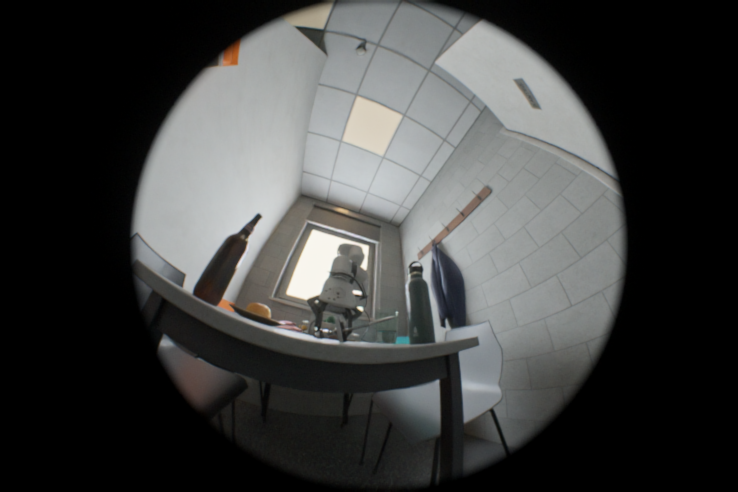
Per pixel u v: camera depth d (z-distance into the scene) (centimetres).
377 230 223.8
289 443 24.4
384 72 81.5
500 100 45.0
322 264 163.9
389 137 139.5
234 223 73.0
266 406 43.2
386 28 42.9
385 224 247.2
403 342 102.3
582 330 17.7
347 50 61.2
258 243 116.2
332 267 44.8
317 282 147.8
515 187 67.9
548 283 40.3
